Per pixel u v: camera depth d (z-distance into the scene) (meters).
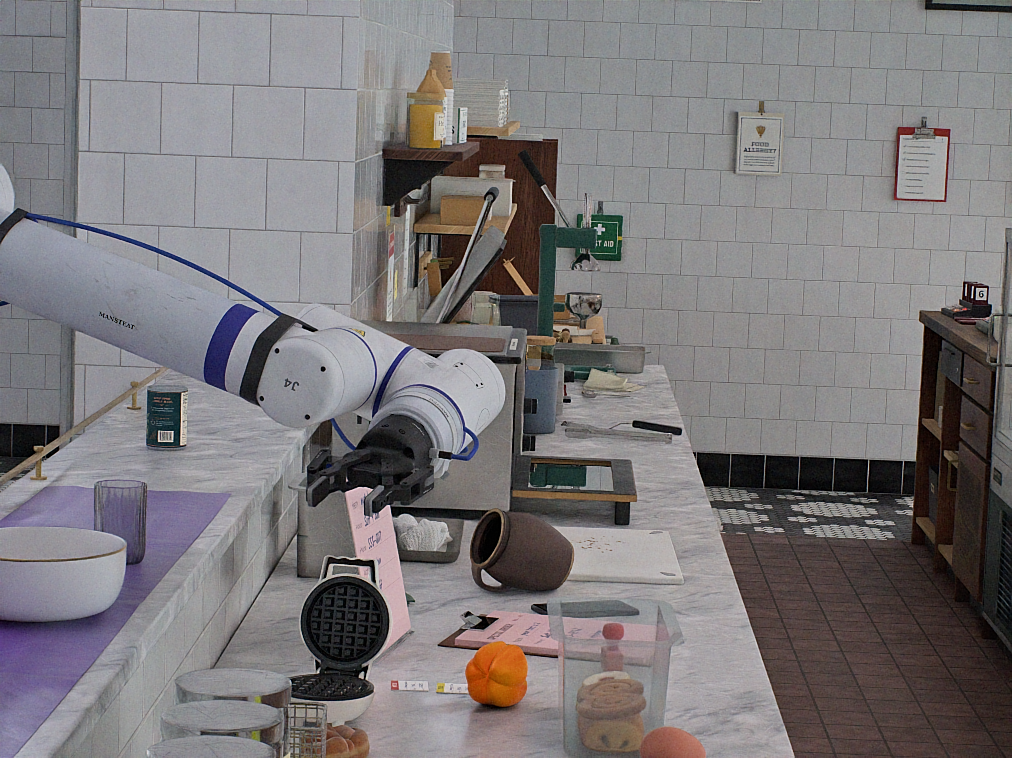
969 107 10.652
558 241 6.819
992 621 7.746
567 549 3.941
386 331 4.860
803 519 10.117
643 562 4.168
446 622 3.706
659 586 4.036
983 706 7.096
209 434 4.239
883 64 10.640
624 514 4.568
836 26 10.626
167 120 5.311
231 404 4.635
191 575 3.051
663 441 5.671
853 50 10.637
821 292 10.765
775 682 7.289
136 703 2.764
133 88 5.305
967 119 10.659
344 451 4.556
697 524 4.629
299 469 4.422
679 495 4.954
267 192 5.324
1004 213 10.702
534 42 10.670
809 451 10.850
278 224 5.331
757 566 9.071
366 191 5.651
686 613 3.835
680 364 10.819
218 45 5.289
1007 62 10.625
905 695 7.191
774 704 3.284
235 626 3.610
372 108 5.725
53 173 10.794
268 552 3.992
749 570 8.989
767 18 10.630
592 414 6.134
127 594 2.912
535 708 3.214
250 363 2.707
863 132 10.677
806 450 10.850
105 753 2.582
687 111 10.687
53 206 10.811
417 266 7.550
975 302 9.229
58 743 2.265
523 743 3.041
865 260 10.743
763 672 3.463
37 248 2.789
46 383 10.906
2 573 2.700
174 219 5.336
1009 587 7.700
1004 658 7.721
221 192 5.326
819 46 10.639
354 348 2.775
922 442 9.594
